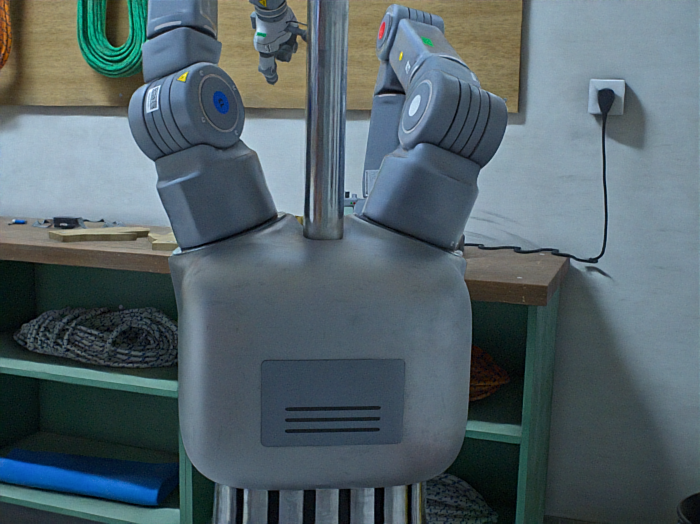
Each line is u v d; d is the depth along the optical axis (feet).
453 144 3.732
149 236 6.730
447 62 3.986
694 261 6.504
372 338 3.273
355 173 7.262
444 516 6.295
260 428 3.274
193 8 3.674
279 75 7.293
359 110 7.178
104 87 7.843
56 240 6.703
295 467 3.330
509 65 6.685
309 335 3.241
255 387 3.249
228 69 7.432
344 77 3.573
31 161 8.277
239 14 7.333
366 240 3.624
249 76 7.380
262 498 3.471
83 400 8.319
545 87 6.682
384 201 3.746
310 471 3.347
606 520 6.978
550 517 7.100
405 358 3.303
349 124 7.221
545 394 6.344
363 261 3.355
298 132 7.373
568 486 7.041
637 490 6.867
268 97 7.350
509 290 5.359
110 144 7.973
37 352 7.255
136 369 6.856
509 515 6.912
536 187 6.806
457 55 4.223
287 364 3.239
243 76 7.397
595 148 6.624
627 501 6.904
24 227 7.494
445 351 3.349
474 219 6.996
